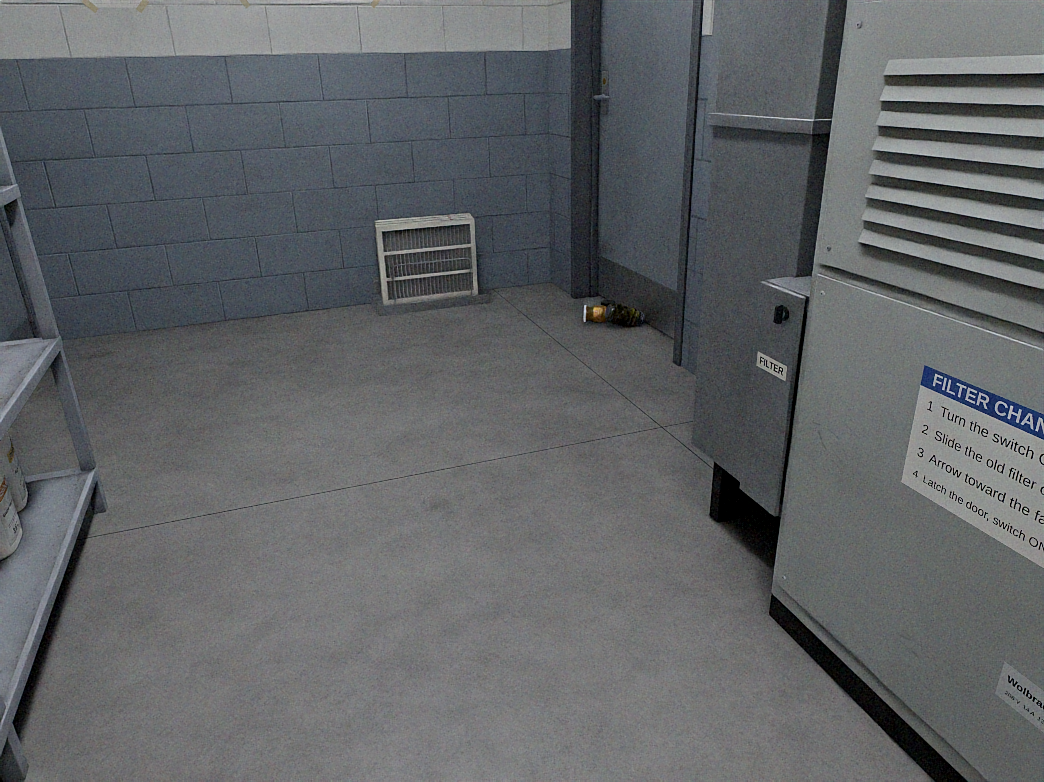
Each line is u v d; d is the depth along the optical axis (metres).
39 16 3.041
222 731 1.374
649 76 3.118
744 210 1.555
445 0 3.540
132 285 3.519
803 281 1.413
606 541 1.900
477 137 3.823
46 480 1.979
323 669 1.512
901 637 1.230
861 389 1.229
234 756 1.323
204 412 2.700
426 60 3.607
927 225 1.055
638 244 3.436
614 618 1.633
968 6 0.950
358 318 3.707
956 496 1.082
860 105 1.140
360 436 2.489
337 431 2.529
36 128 3.173
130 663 1.541
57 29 3.076
